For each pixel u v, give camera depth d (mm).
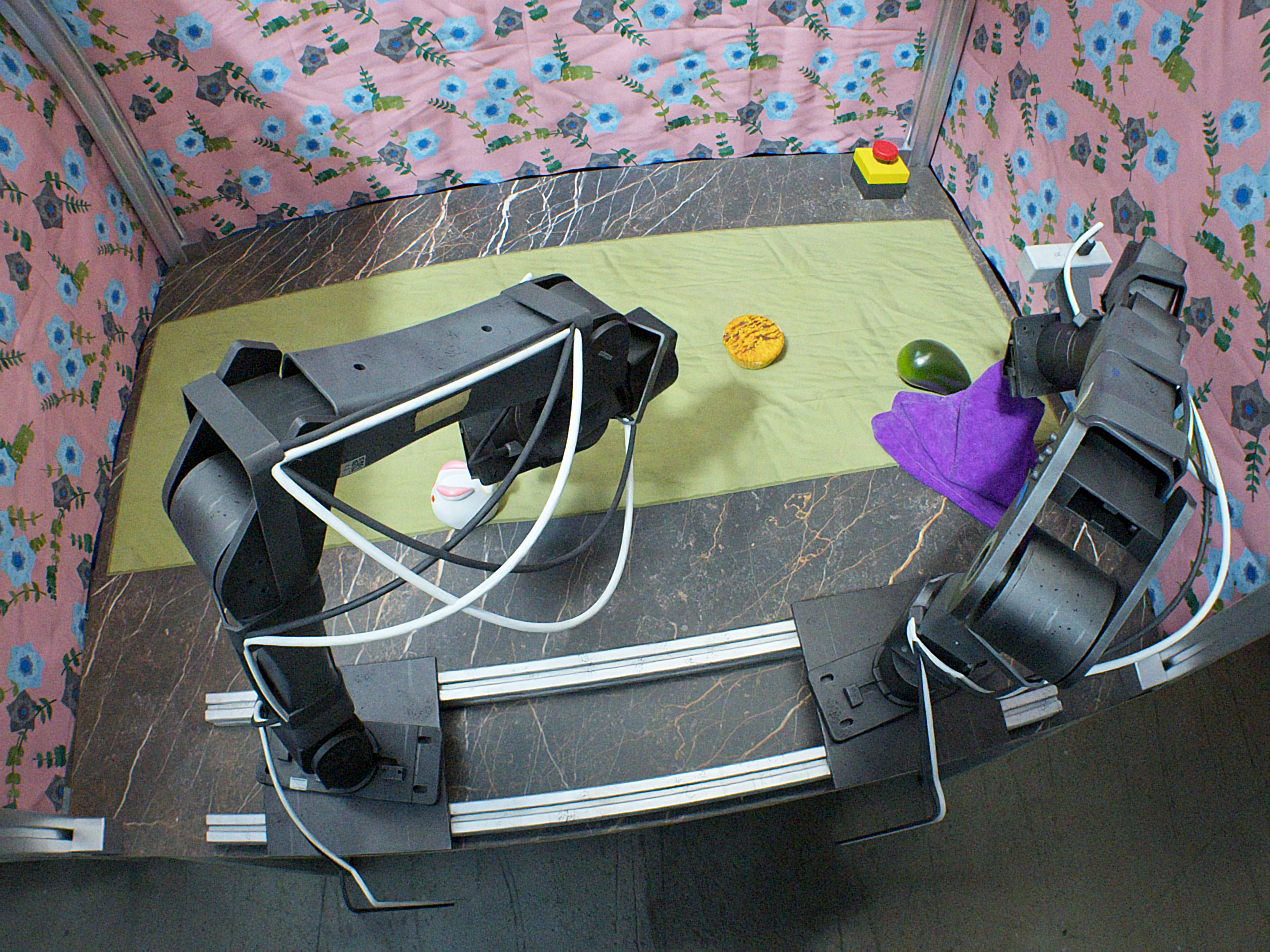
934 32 949
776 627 738
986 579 343
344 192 1077
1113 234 744
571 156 1114
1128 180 692
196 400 330
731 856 1381
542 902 1334
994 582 358
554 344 457
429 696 696
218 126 911
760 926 1308
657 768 699
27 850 544
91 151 830
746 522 830
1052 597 331
